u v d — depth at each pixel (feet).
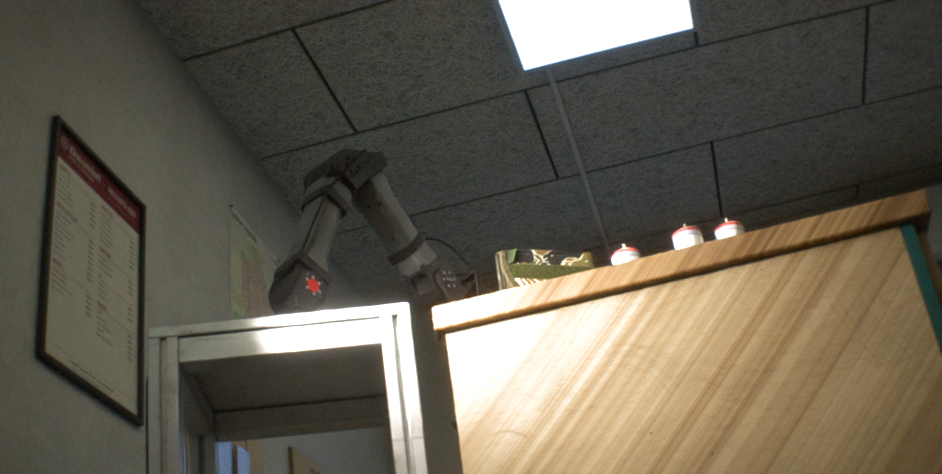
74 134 8.842
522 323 4.840
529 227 15.430
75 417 7.948
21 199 7.921
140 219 9.782
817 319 4.516
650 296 4.751
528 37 11.717
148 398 4.724
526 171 14.254
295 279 5.486
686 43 12.458
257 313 12.111
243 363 4.893
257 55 11.741
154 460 4.581
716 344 4.578
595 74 12.745
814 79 13.315
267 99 12.384
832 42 12.734
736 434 4.382
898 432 4.215
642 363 4.621
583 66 12.595
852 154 14.872
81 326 8.334
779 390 4.420
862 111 14.021
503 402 4.692
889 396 4.290
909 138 14.705
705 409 4.462
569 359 4.710
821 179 15.327
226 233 11.790
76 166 8.838
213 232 11.443
